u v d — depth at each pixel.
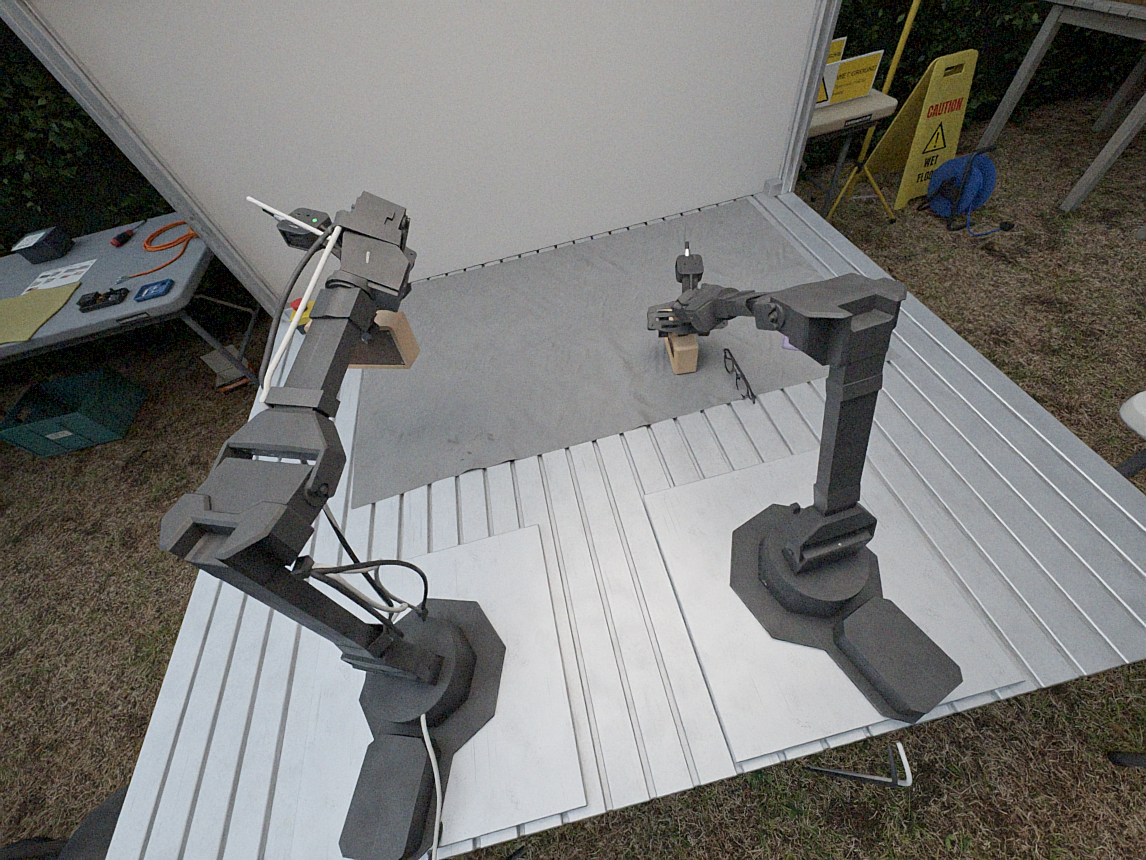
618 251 1.238
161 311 1.395
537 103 1.019
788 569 0.579
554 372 0.989
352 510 0.846
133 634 1.493
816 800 1.026
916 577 0.625
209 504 0.330
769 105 1.133
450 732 0.585
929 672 0.515
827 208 1.852
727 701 0.570
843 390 0.406
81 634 1.543
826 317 0.372
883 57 2.234
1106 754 1.005
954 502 0.694
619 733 0.578
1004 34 2.342
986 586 0.618
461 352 1.075
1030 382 1.605
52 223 1.980
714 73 1.051
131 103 0.870
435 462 0.885
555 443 0.871
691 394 0.896
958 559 0.644
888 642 0.538
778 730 0.545
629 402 0.900
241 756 0.629
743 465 0.785
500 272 1.259
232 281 2.363
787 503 0.716
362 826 0.504
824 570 0.572
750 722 0.553
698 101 1.090
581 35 0.941
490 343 1.080
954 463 0.732
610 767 0.558
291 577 0.360
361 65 0.901
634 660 0.626
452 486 0.846
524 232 1.254
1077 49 2.501
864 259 1.070
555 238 1.289
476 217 1.191
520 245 1.282
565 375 0.979
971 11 2.218
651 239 1.250
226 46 0.838
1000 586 0.616
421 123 1.000
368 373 1.077
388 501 0.846
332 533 0.821
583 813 0.535
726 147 1.193
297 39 0.852
